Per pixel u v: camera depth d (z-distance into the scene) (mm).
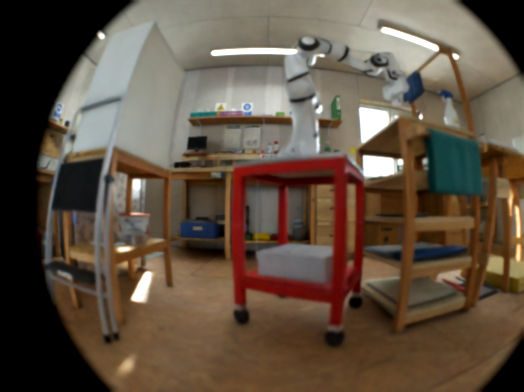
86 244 762
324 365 598
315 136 968
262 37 2242
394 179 940
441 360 511
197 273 1623
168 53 983
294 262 860
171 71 1088
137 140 875
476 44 1645
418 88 1139
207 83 2797
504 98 2213
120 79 690
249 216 2815
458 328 682
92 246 746
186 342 665
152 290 1121
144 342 589
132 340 574
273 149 2866
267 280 854
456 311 842
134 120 818
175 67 1128
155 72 905
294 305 1129
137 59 702
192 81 2775
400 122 805
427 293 921
